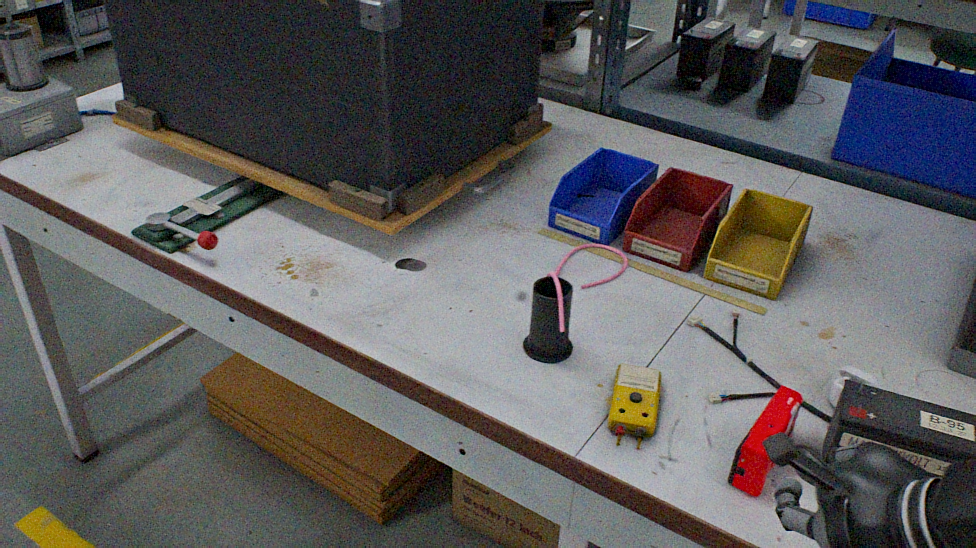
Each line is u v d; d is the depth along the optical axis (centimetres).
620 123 165.3
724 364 105.0
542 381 101.3
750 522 84.5
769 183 146.2
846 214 137.9
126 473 190.4
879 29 485.9
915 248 129.7
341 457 179.2
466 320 110.8
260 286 115.7
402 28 108.4
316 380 115.2
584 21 191.2
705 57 176.8
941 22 269.1
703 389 101.0
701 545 85.8
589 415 96.7
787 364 105.4
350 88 113.1
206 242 116.9
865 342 109.6
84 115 160.7
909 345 109.4
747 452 85.0
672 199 136.0
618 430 92.6
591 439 93.5
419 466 184.9
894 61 173.7
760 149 155.3
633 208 124.2
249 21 118.3
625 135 160.7
